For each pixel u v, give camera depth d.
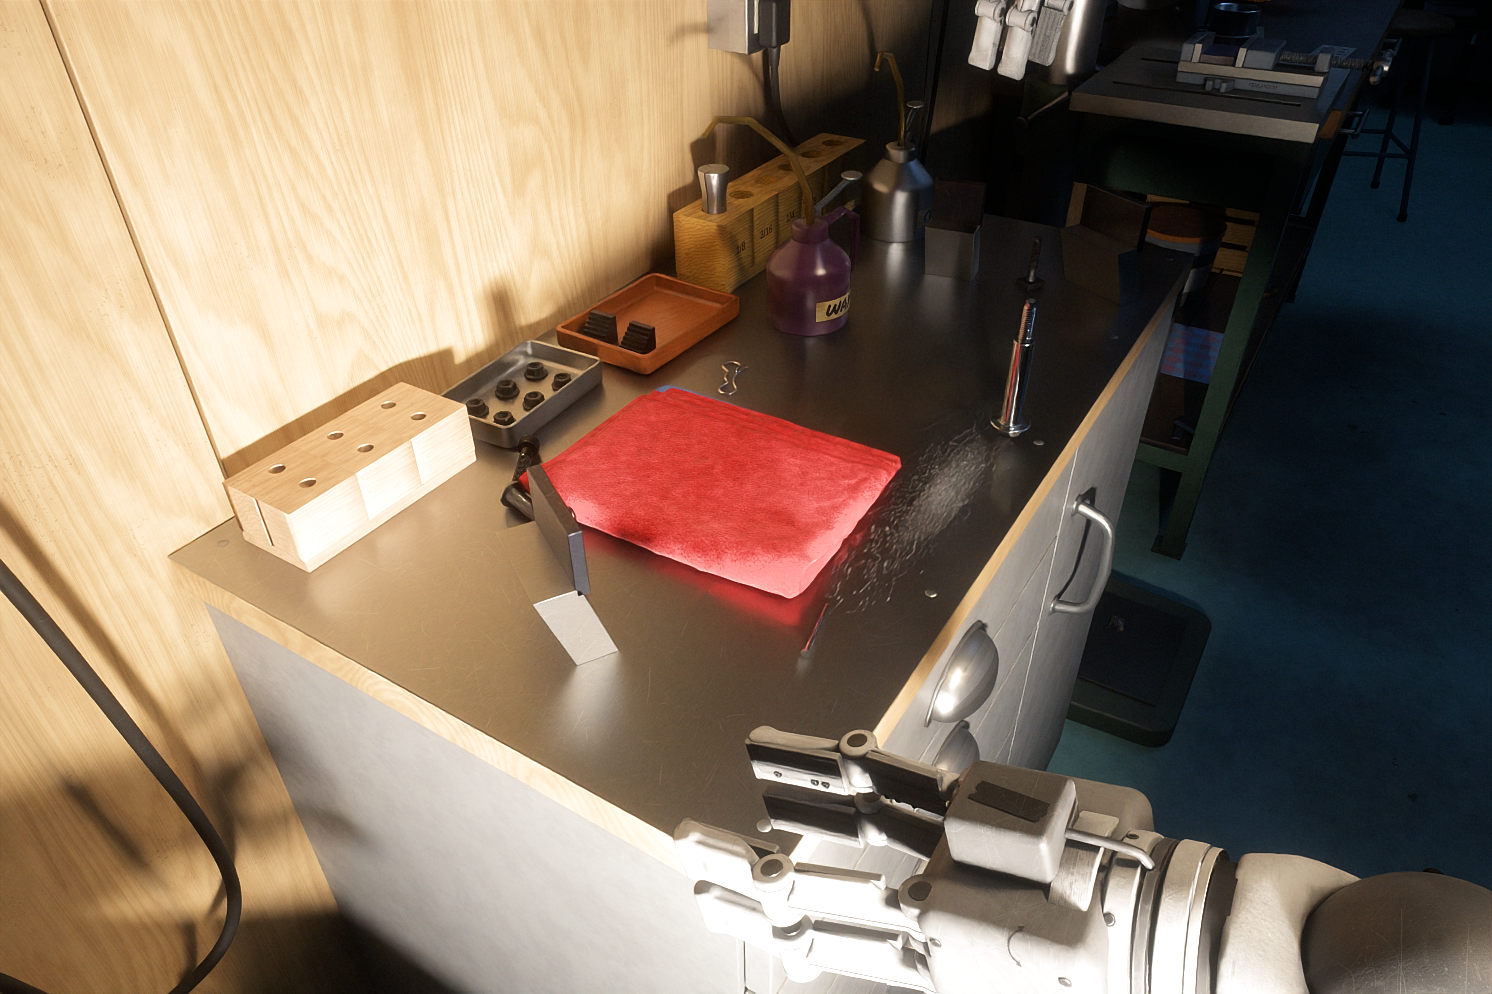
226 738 0.795
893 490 0.751
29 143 0.554
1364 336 2.850
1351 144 4.223
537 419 0.816
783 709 0.580
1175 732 1.713
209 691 0.768
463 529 0.720
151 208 0.620
